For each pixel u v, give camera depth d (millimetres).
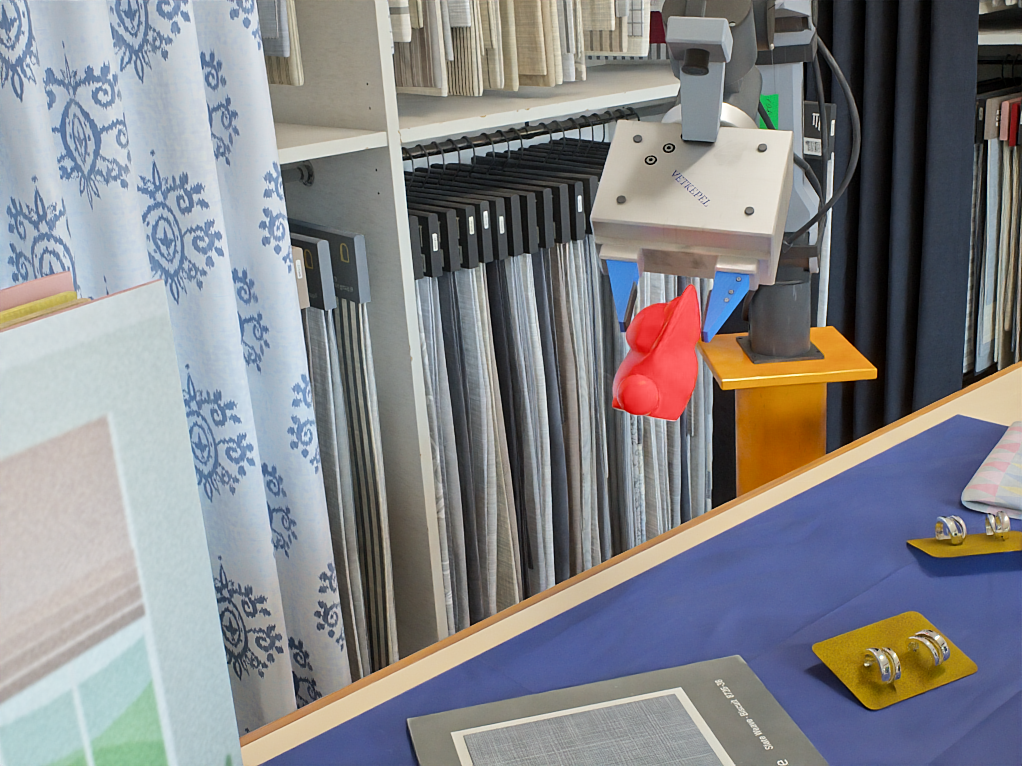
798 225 1274
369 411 1690
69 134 1288
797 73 1190
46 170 1191
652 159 794
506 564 1956
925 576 797
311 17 1655
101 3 1218
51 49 1265
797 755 621
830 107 1958
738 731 644
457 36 1705
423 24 1651
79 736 394
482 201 1756
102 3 1220
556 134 2364
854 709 663
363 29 1567
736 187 770
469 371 1835
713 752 627
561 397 1950
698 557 845
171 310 1396
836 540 854
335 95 1658
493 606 1955
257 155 1344
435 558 1784
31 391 364
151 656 418
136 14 1287
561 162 2061
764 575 814
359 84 1607
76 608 388
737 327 2235
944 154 2367
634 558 854
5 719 369
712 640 741
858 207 2612
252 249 1390
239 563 1455
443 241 1739
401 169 1609
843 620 752
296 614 1559
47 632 379
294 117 1757
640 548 868
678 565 836
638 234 780
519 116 1724
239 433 1389
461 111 1757
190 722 438
